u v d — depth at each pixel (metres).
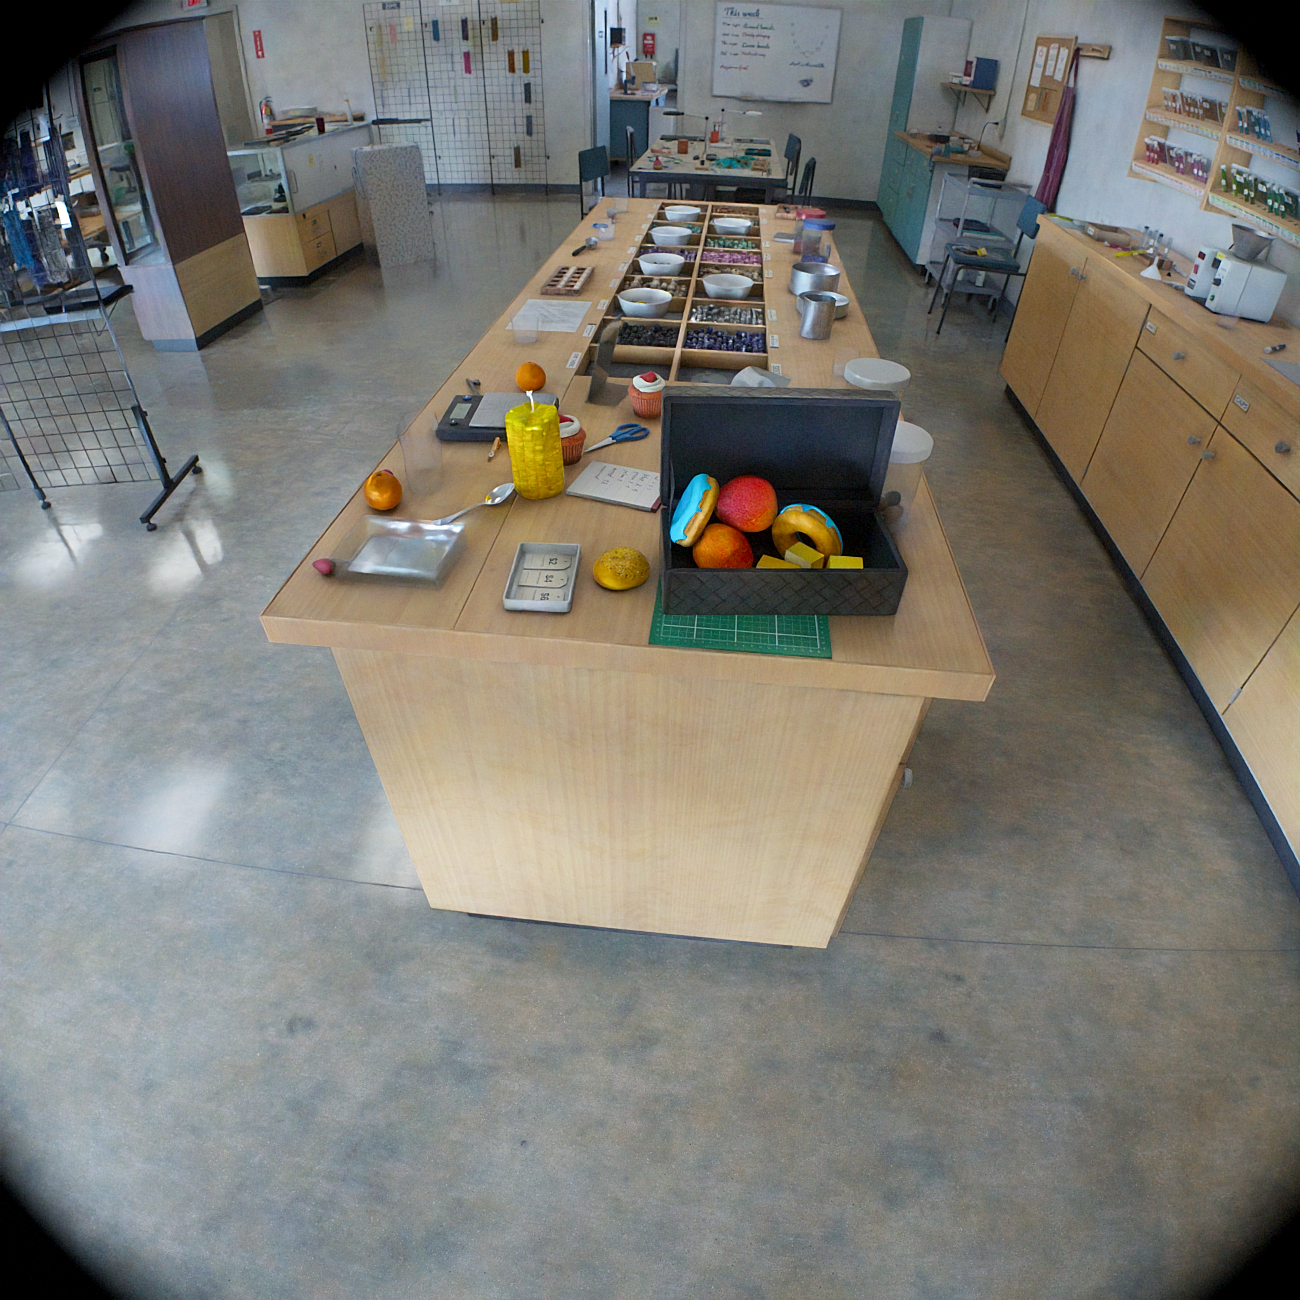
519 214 6.814
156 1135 1.189
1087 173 3.676
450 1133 1.242
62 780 1.770
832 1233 1.139
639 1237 1.132
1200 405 2.060
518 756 1.104
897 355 4.151
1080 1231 1.122
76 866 1.590
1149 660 2.240
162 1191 1.119
